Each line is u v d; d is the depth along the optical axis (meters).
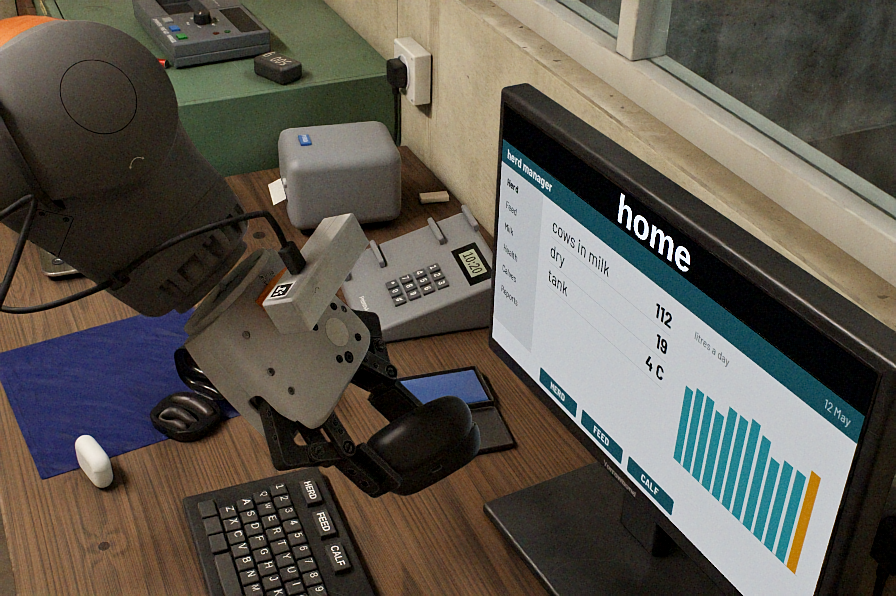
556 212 1.085
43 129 0.605
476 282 1.480
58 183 0.614
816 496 0.852
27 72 0.609
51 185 0.613
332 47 2.010
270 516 1.174
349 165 1.638
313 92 1.872
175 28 1.928
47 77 0.612
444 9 1.704
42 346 1.445
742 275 0.866
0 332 1.470
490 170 1.675
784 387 0.854
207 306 0.740
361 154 1.643
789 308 0.828
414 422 0.762
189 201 0.688
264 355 0.716
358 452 0.751
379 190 1.670
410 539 1.182
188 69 1.909
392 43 1.931
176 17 1.984
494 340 1.277
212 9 2.023
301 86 1.862
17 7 2.905
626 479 1.096
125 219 0.670
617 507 1.210
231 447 1.295
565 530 1.180
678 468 1.008
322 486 1.222
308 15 2.143
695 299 0.925
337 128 1.708
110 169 0.629
